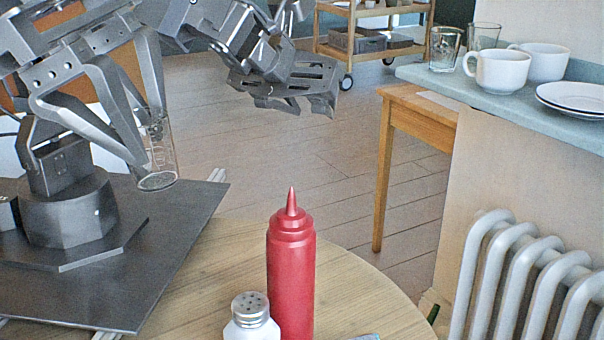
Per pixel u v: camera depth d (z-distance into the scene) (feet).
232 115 11.116
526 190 3.979
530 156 3.882
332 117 2.310
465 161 4.452
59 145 2.444
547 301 3.258
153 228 2.668
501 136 4.071
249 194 8.079
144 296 2.204
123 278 2.308
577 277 3.195
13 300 2.170
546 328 3.504
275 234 1.836
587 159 3.501
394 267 6.488
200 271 2.500
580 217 3.638
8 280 2.284
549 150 3.734
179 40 1.913
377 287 2.414
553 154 3.713
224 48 1.796
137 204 2.821
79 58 0.982
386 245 6.909
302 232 1.820
